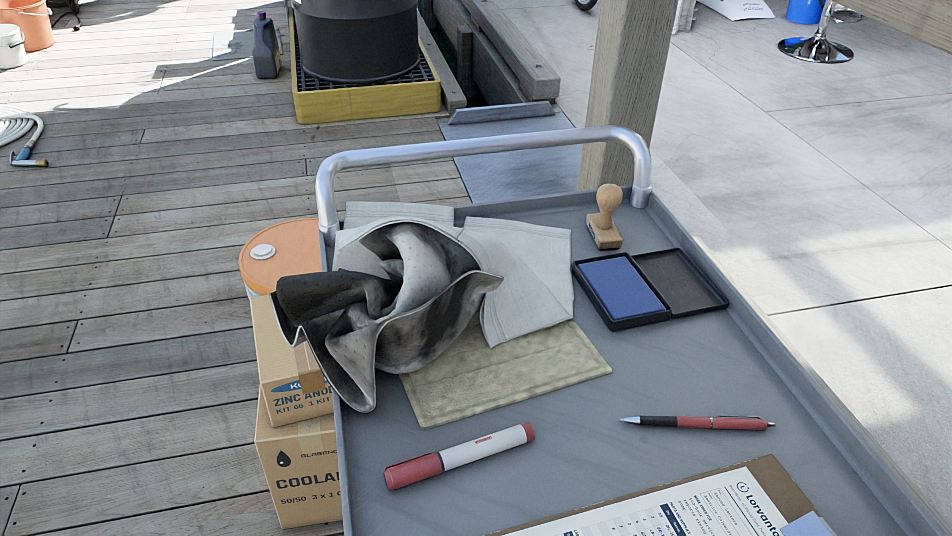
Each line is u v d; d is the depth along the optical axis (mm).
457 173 2653
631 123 1083
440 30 5261
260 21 3330
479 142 854
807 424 606
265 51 3319
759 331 685
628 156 1122
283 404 1234
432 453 559
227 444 1608
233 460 1572
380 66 2970
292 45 3369
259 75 3385
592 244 826
